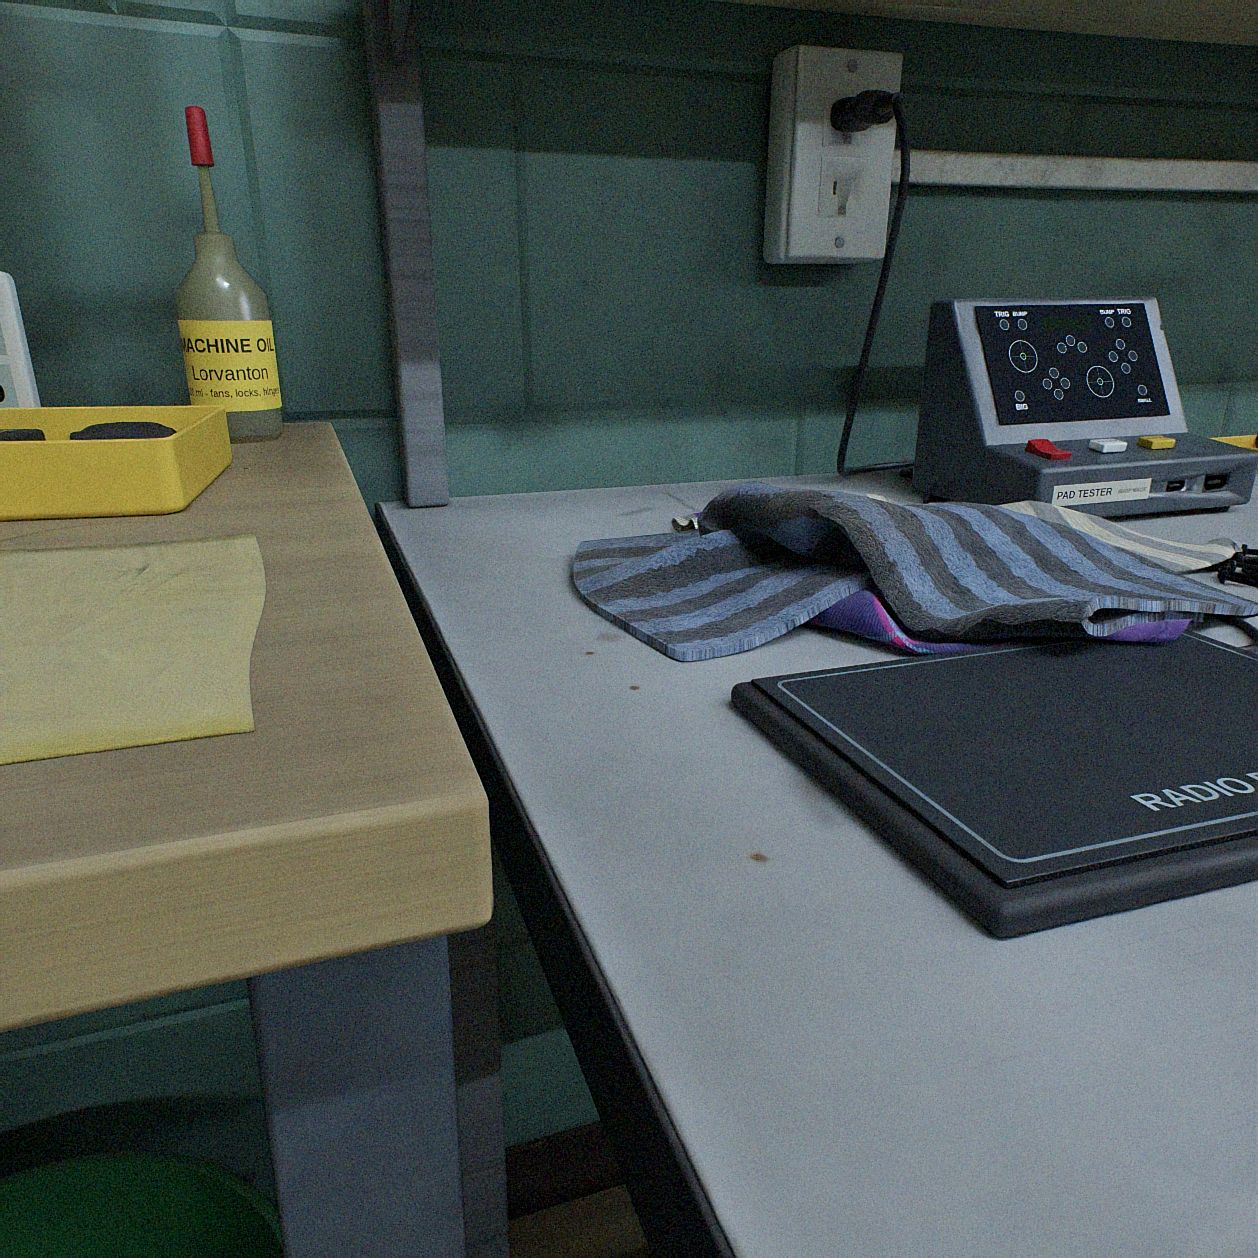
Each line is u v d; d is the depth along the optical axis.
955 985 0.170
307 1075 0.174
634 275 0.603
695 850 0.212
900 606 0.339
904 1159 0.136
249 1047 0.681
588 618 0.369
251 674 0.178
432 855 0.135
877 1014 0.163
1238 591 0.401
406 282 0.528
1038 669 0.289
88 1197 0.548
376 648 0.191
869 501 0.360
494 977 0.656
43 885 0.119
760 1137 0.140
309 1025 0.171
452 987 0.647
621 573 0.392
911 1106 0.145
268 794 0.135
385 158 0.506
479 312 0.580
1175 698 0.268
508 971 0.735
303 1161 0.180
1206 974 0.174
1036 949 0.180
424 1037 0.180
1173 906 0.193
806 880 0.201
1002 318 0.551
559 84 0.556
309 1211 0.184
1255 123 0.720
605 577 0.394
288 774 0.140
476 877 0.139
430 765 0.143
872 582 0.352
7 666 0.180
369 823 0.131
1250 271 0.761
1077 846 0.195
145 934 0.125
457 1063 0.668
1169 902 0.195
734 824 0.222
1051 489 0.498
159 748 0.149
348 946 0.135
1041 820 0.205
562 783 0.241
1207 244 0.740
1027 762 0.230
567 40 0.551
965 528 0.375
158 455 0.304
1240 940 0.183
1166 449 0.538
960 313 0.545
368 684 0.173
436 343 0.543
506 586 0.411
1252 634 0.344
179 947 0.127
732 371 0.645
